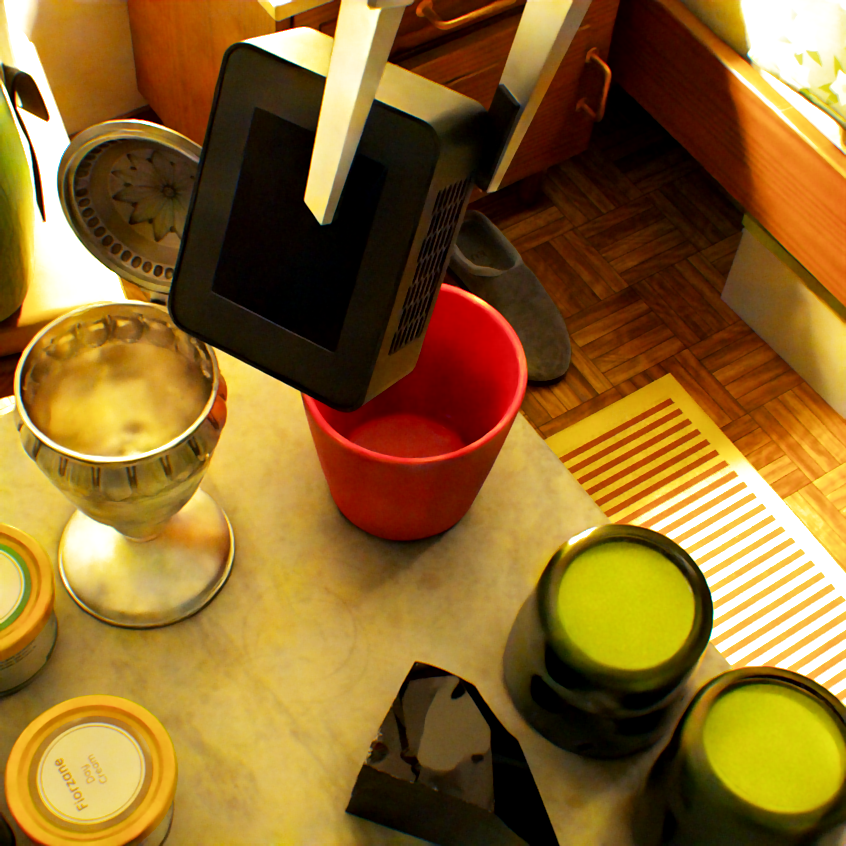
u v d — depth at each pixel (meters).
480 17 1.684
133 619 0.725
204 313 0.449
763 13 1.700
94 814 0.625
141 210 0.642
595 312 1.989
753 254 2.066
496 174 0.433
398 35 1.620
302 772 0.694
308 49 0.422
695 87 1.799
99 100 1.987
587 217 2.085
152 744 0.645
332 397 0.439
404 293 0.423
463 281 1.980
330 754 0.700
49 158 1.454
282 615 0.739
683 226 2.088
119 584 0.728
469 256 2.014
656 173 2.143
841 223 1.683
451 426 0.798
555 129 1.887
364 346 0.429
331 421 0.767
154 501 0.645
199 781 0.689
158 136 0.594
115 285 1.383
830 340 1.988
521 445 0.806
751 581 1.764
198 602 0.734
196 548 0.741
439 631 0.740
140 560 0.729
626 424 1.882
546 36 0.399
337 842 0.677
